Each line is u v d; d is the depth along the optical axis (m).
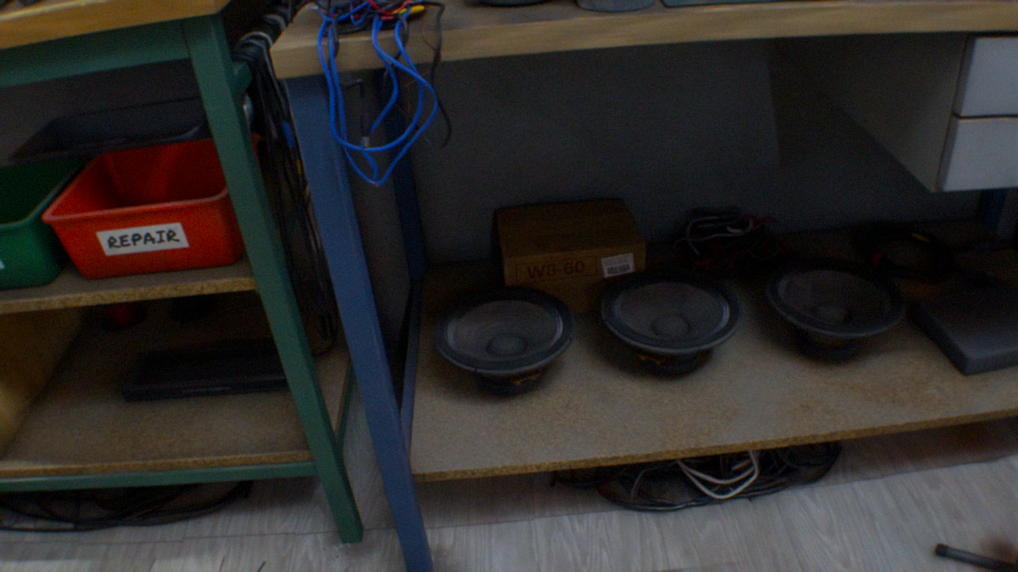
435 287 1.404
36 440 1.131
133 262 0.920
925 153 0.794
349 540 1.179
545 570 1.120
